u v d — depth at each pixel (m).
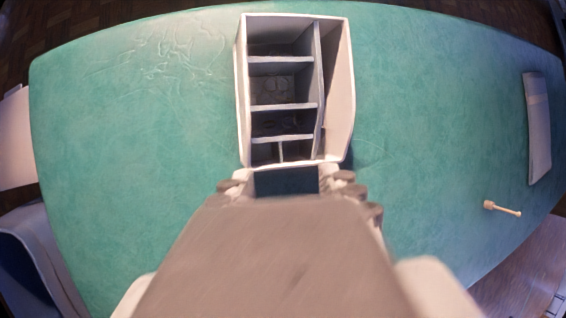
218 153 0.357
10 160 0.402
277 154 0.335
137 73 0.318
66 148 0.299
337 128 0.330
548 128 0.569
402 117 0.420
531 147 0.546
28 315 0.348
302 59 0.279
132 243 0.337
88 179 0.313
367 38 0.392
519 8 1.409
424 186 0.448
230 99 0.353
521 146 0.542
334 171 0.170
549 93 0.599
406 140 0.427
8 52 0.629
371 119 0.406
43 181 0.291
